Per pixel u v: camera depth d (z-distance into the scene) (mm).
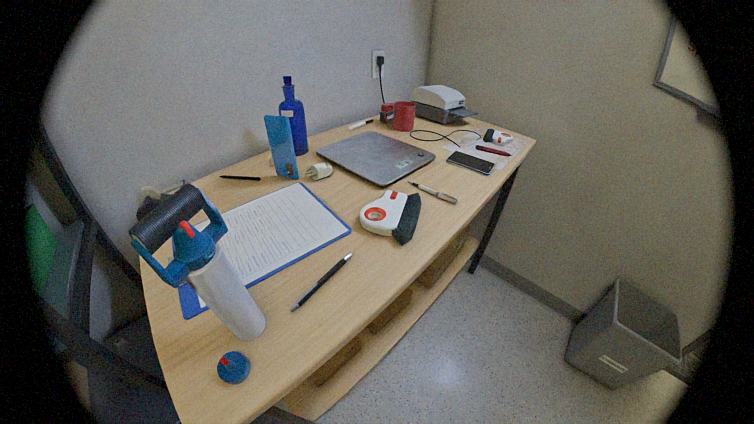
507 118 998
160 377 446
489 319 1202
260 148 719
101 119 344
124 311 531
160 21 347
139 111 409
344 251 405
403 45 949
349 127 851
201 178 589
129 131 409
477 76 998
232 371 227
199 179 585
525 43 781
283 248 398
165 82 427
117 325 518
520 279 1324
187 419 180
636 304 797
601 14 528
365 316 313
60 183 289
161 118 458
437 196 540
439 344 1102
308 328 294
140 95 395
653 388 716
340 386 741
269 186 558
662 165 592
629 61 540
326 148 689
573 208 945
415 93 975
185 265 174
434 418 826
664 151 569
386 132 851
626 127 651
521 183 1091
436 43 1045
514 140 869
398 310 960
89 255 309
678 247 618
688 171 516
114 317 505
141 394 394
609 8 496
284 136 510
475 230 1426
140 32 327
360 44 796
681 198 566
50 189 289
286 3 539
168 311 285
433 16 977
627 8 451
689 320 613
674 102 477
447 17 937
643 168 655
